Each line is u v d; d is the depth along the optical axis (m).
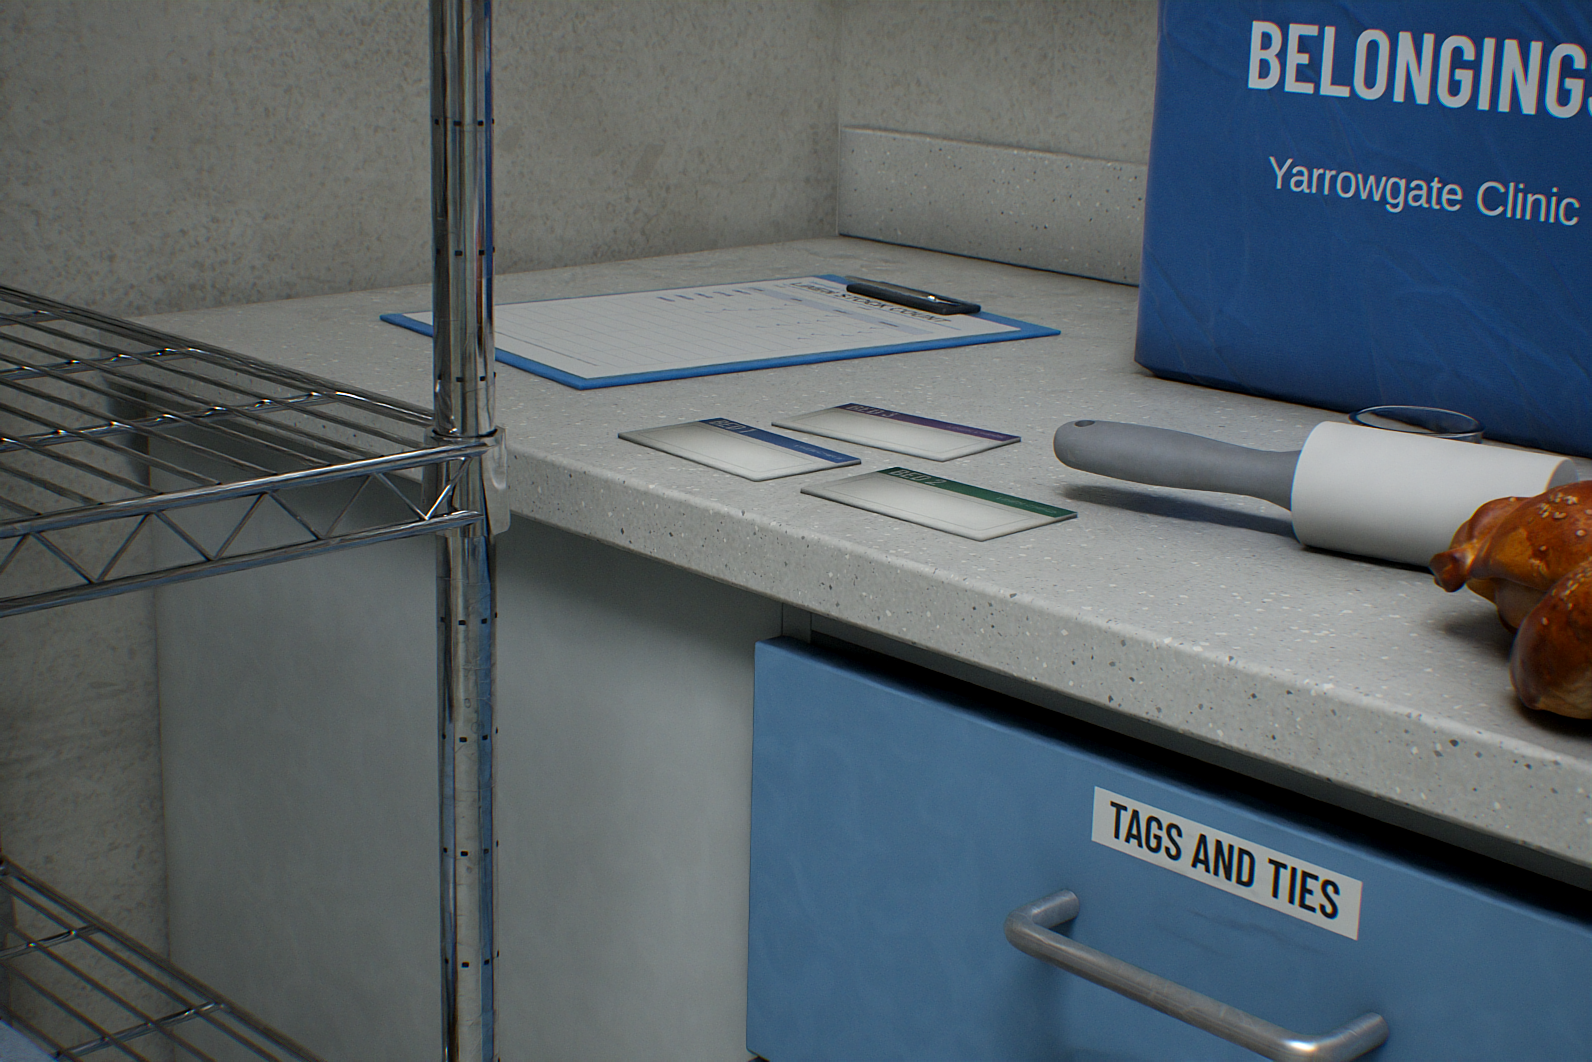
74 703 1.506
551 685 1.225
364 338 1.408
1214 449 1.040
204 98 1.483
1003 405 1.277
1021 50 1.711
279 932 1.461
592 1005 1.243
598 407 1.248
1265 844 0.893
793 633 1.089
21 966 1.518
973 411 1.261
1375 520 0.984
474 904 1.054
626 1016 1.224
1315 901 0.880
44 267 1.434
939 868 1.018
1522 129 1.177
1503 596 0.864
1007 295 1.604
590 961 1.238
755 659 1.081
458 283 0.985
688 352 1.372
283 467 1.374
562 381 1.299
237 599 1.434
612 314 1.479
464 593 1.018
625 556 1.166
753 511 1.057
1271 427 1.243
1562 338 1.182
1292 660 0.876
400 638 1.316
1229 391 1.326
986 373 1.356
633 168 1.723
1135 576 0.975
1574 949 0.808
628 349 1.376
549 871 1.252
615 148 1.708
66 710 1.503
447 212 0.978
